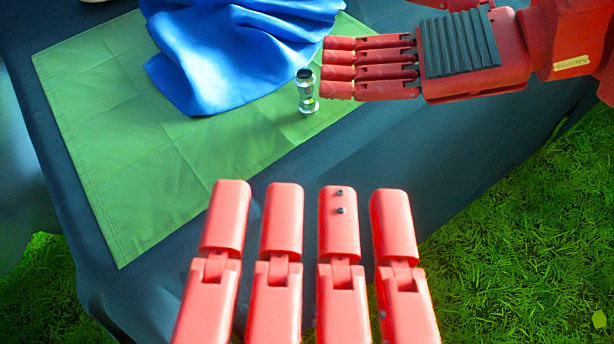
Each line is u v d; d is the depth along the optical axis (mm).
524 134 877
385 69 325
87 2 578
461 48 299
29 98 452
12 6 593
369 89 316
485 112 610
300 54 448
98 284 314
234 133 390
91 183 366
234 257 124
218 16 495
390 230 127
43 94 454
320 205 134
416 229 843
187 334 97
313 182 405
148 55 480
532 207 1117
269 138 382
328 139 377
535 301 955
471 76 290
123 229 333
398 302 109
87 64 481
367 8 506
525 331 912
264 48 450
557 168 1175
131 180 364
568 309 944
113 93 442
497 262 1017
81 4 576
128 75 460
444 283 1000
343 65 344
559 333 914
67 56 495
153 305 317
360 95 318
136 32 515
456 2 345
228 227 123
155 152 383
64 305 1052
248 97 416
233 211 127
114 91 444
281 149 373
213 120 403
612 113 1272
